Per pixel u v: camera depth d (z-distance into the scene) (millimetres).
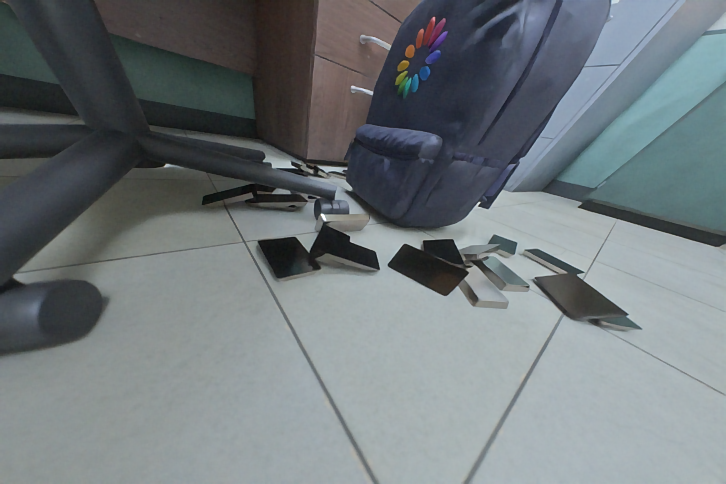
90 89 192
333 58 558
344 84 618
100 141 192
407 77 303
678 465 127
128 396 109
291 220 329
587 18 199
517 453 118
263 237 270
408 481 100
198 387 118
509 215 639
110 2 576
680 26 746
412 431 118
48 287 112
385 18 554
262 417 111
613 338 220
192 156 248
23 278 157
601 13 203
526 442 123
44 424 95
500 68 198
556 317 234
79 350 123
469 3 214
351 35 542
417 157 276
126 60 753
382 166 339
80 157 166
